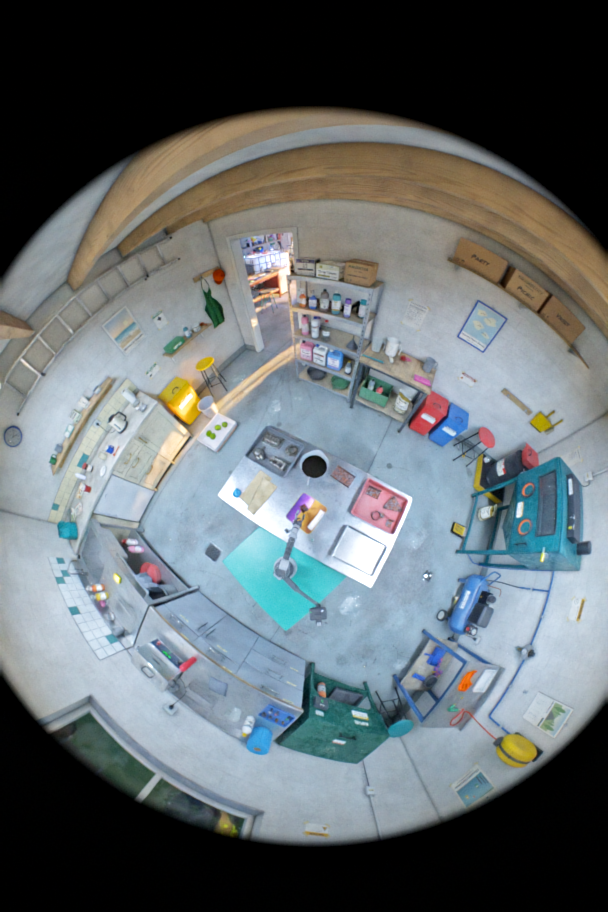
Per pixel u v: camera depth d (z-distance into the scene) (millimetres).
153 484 2129
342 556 1200
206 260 1331
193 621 1256
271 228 970
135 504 1937
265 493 1338
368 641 1672
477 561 1897
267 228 974
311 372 2726
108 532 1397
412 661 1530
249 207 700
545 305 412
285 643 1682
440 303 1123
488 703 529
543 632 581
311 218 806
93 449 1443
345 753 563
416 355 1789
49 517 963
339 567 1181
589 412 659
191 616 1303
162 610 1110
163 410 1811
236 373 2913
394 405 2345
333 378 2637
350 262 973
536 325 651
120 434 1551
